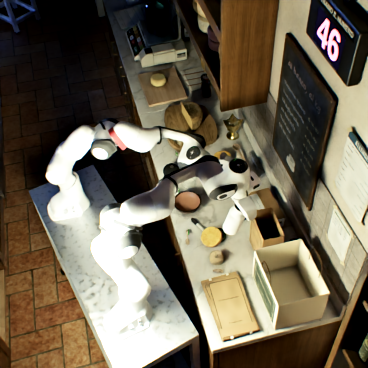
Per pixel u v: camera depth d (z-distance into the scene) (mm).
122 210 1775
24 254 3659
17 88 4920
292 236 2553
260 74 2448
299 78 2093
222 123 3129
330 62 1753
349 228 1983
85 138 2331
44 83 4952
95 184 2894
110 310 2373
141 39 3617
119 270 1949
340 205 2033
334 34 1686
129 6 4067
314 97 1991
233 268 2449
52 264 3592
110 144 2281
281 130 2432
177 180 1869
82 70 5065
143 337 2279
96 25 5579
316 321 2255
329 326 2313
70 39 5422
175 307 2365
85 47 5317
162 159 2953
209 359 2449
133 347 2252
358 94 1708
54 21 5658
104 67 5080
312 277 2259
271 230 2486
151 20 3519
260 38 2298
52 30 5545
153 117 3198
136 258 2552
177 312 2348
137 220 1767
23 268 3582
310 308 2160
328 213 2145
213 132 3037
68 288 3457
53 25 5607
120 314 2250
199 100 3283
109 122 2361
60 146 2500
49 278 3517
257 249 2253
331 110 1876
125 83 3928
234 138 3028
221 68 2367
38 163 4249
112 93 4808
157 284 2449
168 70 3477
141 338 2276
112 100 4741
